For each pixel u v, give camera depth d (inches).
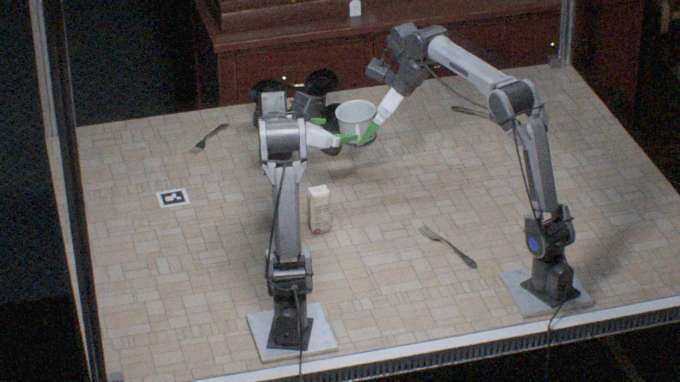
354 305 118.36
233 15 148.38
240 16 148.67
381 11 153.02
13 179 193.14
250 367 111.89
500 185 133.11
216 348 113.86
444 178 134.21
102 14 234.73
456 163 136.36
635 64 162.42
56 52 94.45
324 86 139.31
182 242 126.05
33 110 208.69
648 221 127.91
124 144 139.90
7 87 214.64
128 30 229.68
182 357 112.95
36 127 204.60
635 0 156.85
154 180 134.45
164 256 124.33
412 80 124.50
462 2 154.72
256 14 149.07
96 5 237.62
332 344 113.46
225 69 149.83
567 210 116.19
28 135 202.77
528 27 156.42
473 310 117.59
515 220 128.33
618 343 149.29
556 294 117.00
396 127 141.99
